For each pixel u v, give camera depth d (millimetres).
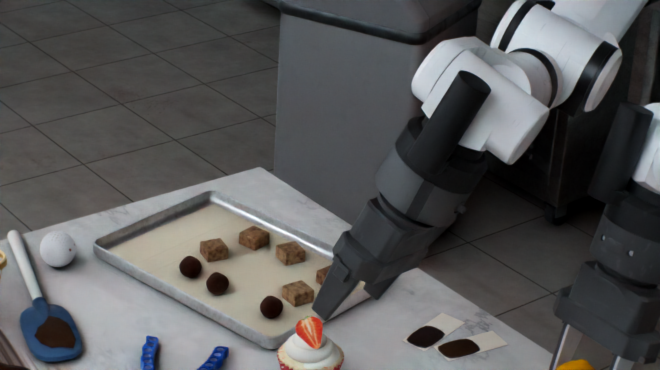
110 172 3978
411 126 1392
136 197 3855
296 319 1647
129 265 1712
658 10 3268
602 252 1411
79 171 3974
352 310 1679
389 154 1412
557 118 3623
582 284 1449
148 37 4893
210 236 1808
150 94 4466
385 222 1405
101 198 3839
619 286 1413
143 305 1664
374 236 1414
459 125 1325
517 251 3702
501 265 3633
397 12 3276
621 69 3652
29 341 1564
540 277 3589
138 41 4856
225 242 1797
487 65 1370
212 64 4707
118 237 1785
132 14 5084
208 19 5075
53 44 4797
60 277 1708
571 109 1573
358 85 3399
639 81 3403
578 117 3617
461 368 1583
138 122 4279
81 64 4654
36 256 1749
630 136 1375
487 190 4002
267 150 4154
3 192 3839
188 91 4502
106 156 4065
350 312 1675
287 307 1669
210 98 4462
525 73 1441
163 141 4172
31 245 1772
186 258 1711
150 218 1820
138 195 3866
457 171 1370
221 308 1659
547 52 1569
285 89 3505
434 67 1360
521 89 1364
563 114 3606
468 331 1651
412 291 1724
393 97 3365
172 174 3987
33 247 1768
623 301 1415
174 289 1668
